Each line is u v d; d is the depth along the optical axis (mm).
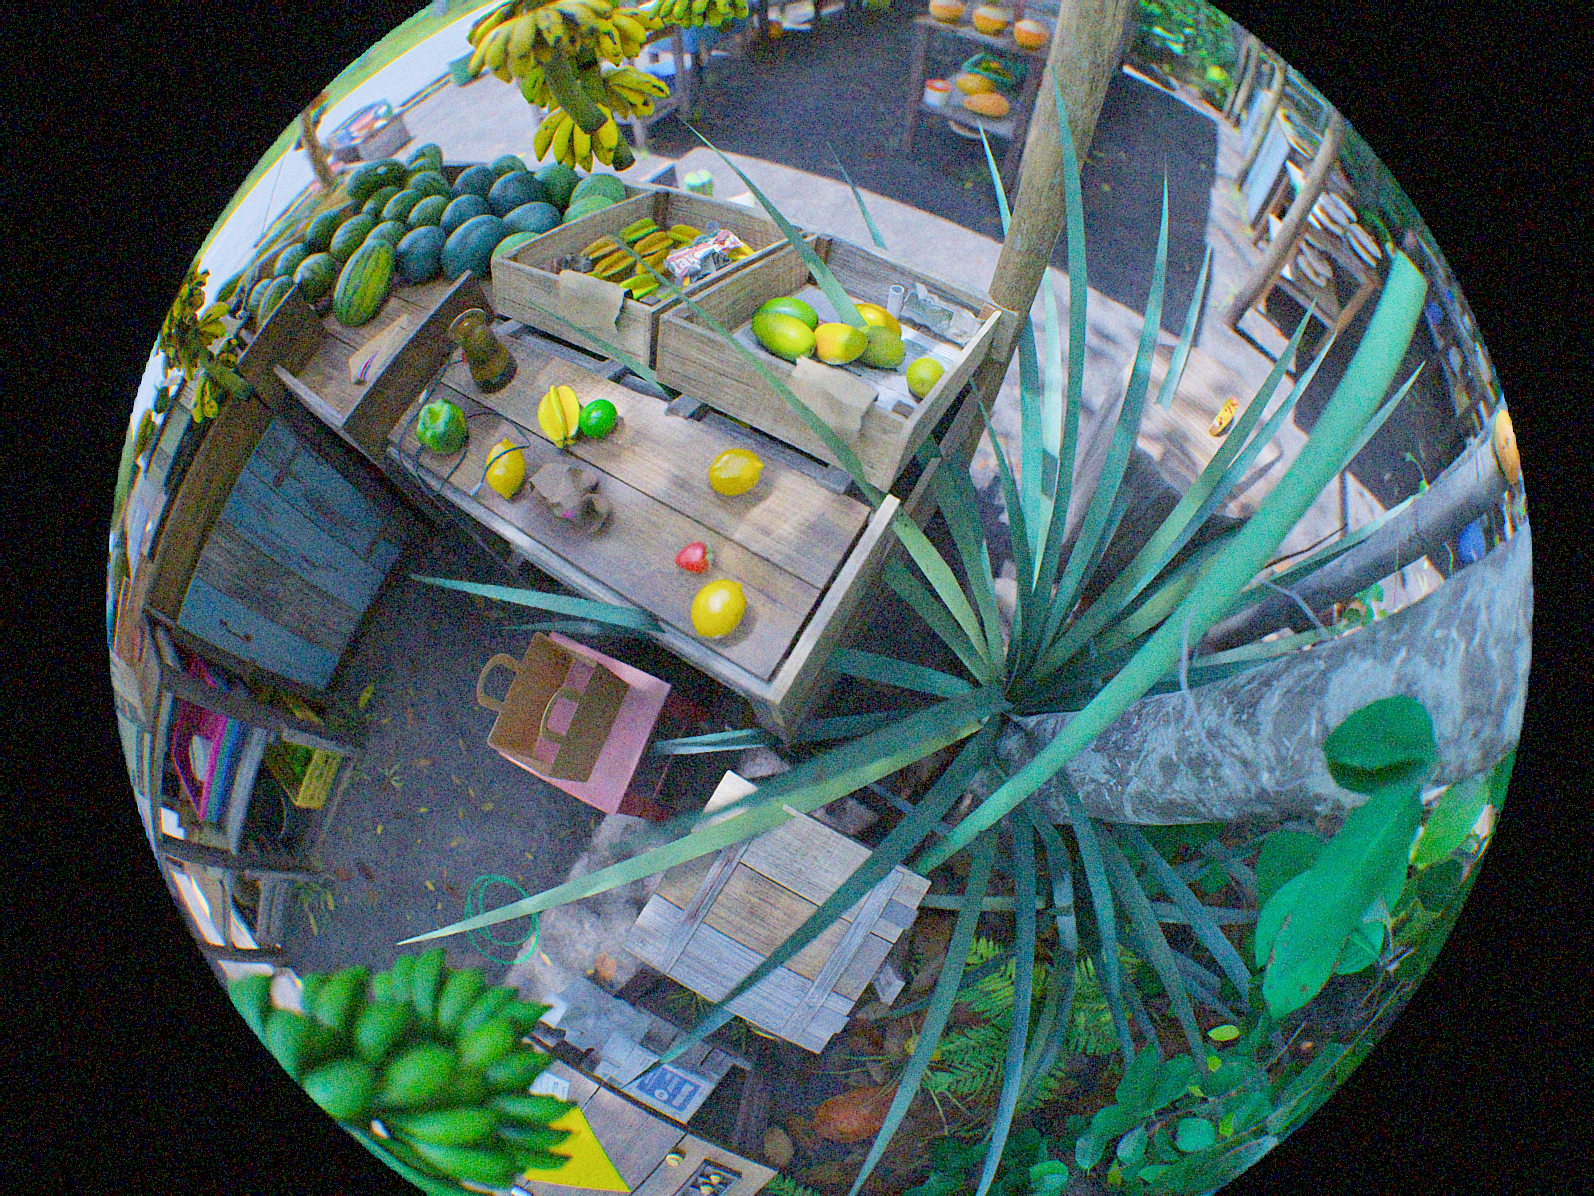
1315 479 442
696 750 1346
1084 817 872
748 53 2866
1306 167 1692
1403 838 260
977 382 1242
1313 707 533
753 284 1049
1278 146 1986
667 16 560
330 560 1447
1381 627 466
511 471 860
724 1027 1459
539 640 1136
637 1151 712
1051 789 1217
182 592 876
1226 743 704
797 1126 1351
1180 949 1400
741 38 2732
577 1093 747
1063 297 2228
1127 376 1365
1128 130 2821
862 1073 1417
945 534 1896
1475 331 2341
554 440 886
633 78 1002
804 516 902
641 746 1269
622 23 789
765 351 1049
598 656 1323
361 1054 213
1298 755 554
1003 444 1998
